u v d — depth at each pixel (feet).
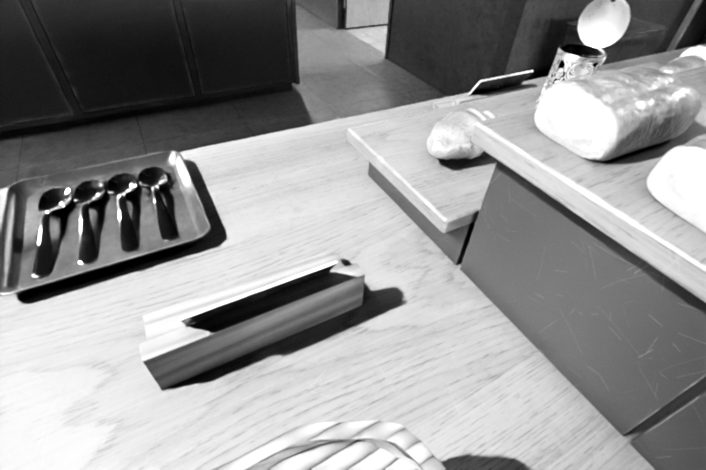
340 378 0.948
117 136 7.420
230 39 7.872
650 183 0.656
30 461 0.787
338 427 0.579
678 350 0.709
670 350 0.722
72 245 1.217
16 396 0.881
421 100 9.303
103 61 7.069
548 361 1.009
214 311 0.858
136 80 7.511
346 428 0.577
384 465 0.575
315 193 1.497
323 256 1.173
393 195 1.466
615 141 0.699
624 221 0.627
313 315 1.021
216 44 7.804
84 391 0.896
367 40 12.585
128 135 7.466
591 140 0.724
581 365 0.918
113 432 0.834
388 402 0.910
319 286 0.982
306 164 1.645
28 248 1.199
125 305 1.076
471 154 1.232
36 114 7.071
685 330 0.688
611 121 0.687
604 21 1.527
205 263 1.205
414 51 10.169
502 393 0.939
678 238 0.588
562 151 0.769
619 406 0.859
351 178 1.583
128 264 1.169
